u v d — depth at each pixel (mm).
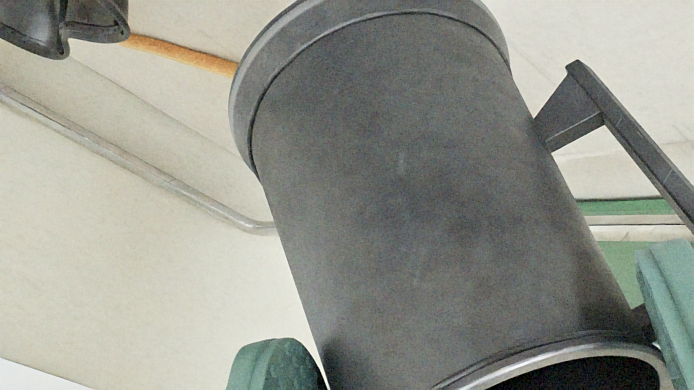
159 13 457
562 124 202
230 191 662
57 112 571
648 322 154
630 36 318
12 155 542
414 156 167
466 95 185
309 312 172
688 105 349
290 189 187
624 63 337
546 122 204
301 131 190
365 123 178
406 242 152
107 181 587
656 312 128
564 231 158
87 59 576
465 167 164
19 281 528
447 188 159
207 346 616
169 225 615
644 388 163
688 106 350
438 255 148
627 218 352
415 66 190
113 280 574
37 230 544
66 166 567
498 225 152
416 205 158
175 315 603
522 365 127
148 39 491
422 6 212
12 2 396
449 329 137
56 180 560
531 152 178
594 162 436
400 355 139
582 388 183
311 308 170
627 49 327
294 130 193
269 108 207
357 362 147
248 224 632
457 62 196
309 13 210
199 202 608
